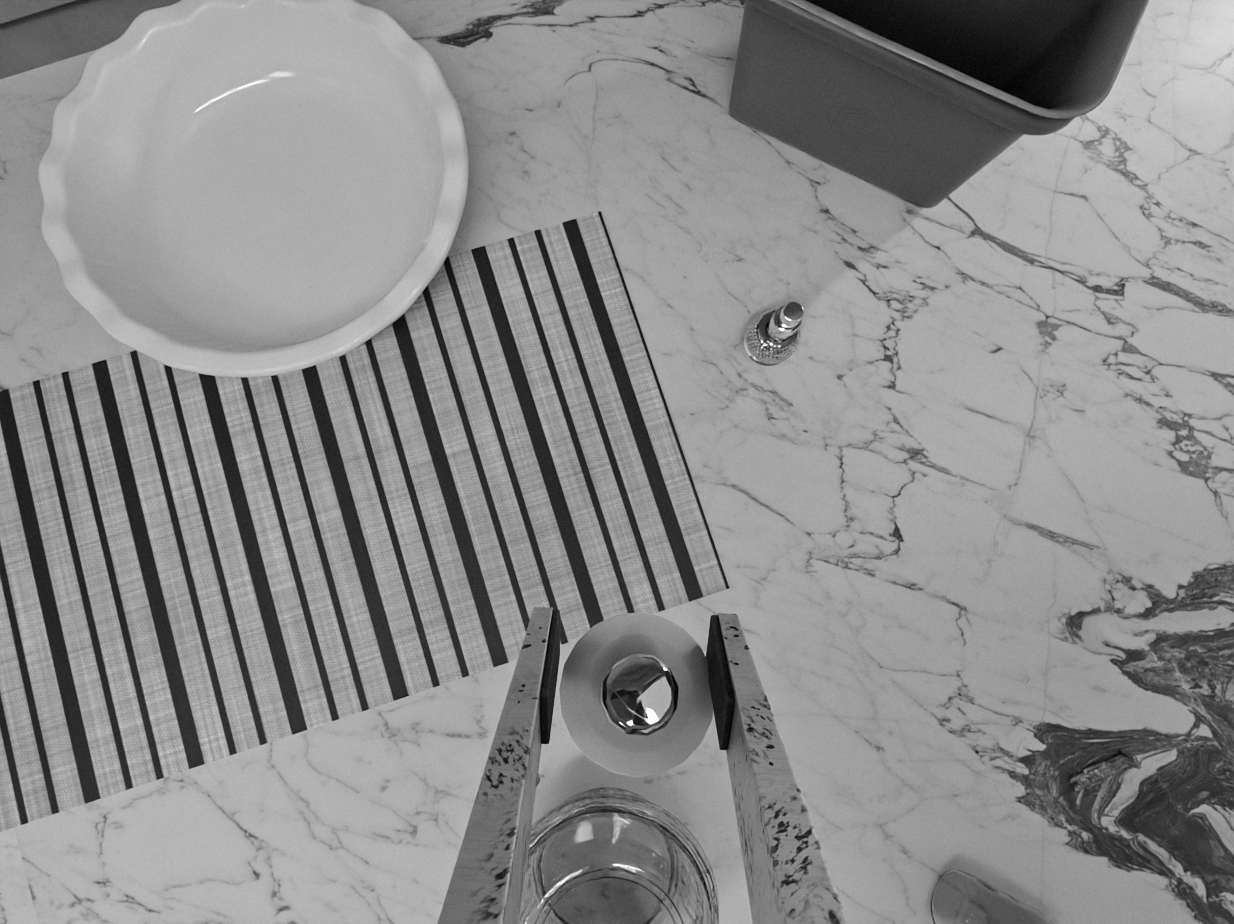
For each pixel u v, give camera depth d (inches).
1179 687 17.32
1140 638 17.46
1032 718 17.15
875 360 18.23
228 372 15.41
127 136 17.28
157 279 17.40
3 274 18.00
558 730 16.86
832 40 14.06
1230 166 19.19
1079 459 18.02
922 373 18.22
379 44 16.90
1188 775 17.05
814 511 17.69
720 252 18.52
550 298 18.19
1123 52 13.38
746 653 6.63
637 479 17.63
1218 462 18.09
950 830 16.76
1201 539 17.82
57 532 17.13
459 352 17.95
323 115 18.43
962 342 18.35
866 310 18.41
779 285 18.44
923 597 17.47
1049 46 16.01
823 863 4.59
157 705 16.66
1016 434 18.06
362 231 18.00
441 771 16.67
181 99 17.85
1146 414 18.21
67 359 17.75
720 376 18.08
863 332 18.33
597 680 7.13
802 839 4.75
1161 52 19.60
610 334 18.10
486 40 19.16
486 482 17.53
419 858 16.41
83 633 16.84
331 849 16.39
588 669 7.18
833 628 17.32
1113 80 13.29
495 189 18.61
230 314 17.60
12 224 18.18
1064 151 19.13
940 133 15.71
